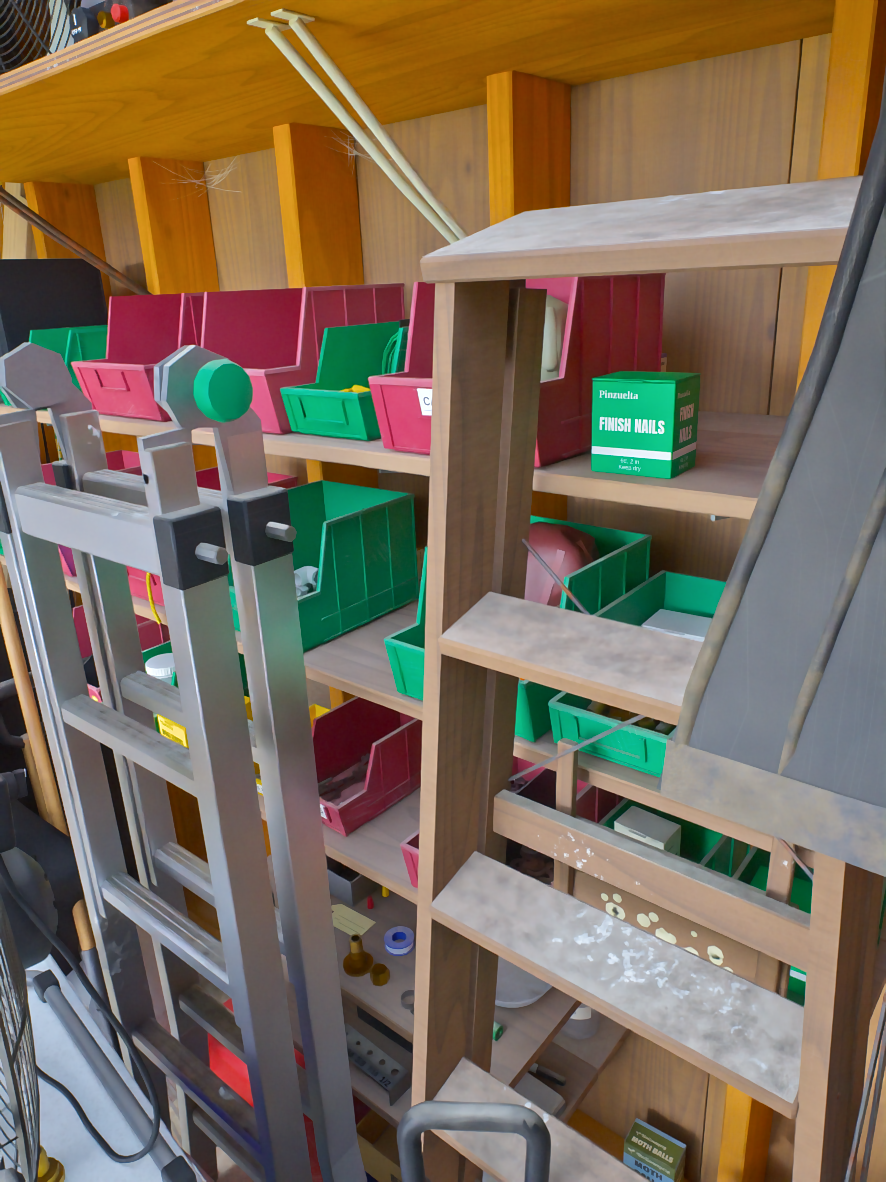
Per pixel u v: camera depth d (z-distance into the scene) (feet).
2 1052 2.091
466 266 2.005
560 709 2.912
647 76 3.404
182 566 2.745
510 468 2.465
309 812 3.455
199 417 2.788
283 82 3.295
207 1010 4.621
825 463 1.338
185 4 2.490
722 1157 4.277
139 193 4.999
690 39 2.962
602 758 2.942
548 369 3.187
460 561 2.385
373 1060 4.685
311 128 4.211
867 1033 2.309
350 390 3.601
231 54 2.879
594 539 3.373
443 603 2.372
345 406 3.270
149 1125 3.141
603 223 1.986
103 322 5.468
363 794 4.161
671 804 2.701
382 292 3.848
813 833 1.565
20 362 3.399
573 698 3.046
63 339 5.079
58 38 4.116
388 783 4.312
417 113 4.032
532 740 3.034
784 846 2.299
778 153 3.184
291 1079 3.690
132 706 4.096
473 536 2.405
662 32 2.851
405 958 4.578
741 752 1.631
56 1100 3.346
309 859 3.509
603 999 2.336
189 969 4.779
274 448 3.451
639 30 2.815
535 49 2.996
